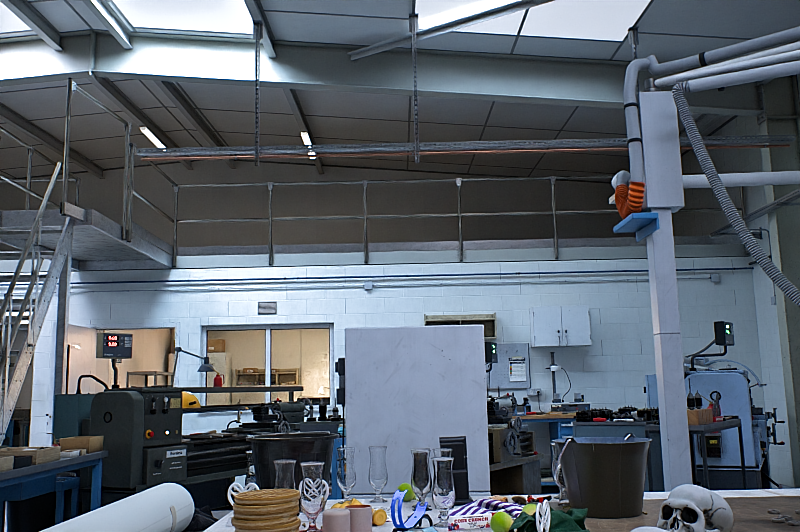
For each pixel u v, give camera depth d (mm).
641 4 7661
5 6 8378
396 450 3444
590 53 8910
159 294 10211
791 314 8674
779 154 8964
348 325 10150
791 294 3905
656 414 5342
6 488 4790
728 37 8262
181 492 2569
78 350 9602
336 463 4627
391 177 14896
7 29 8901
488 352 7295
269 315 10169
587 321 9883
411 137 12739
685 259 10296
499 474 7052
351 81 9094
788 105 9056
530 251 10308
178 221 10366
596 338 10131
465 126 11962
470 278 10251
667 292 4493
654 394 6435
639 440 2719
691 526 1909
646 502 2853
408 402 3477
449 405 3475
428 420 3465
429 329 3528
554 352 9964
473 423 3463
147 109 11954
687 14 7798
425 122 11874
